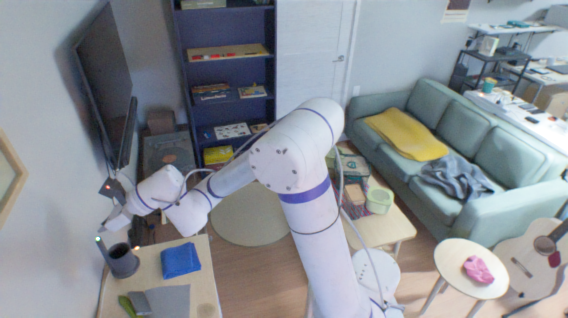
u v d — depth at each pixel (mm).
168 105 2701
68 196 1076
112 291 1197
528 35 3441
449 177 2249
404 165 2484
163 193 971
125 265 1221
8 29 861
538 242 1933
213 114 2857
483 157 2381
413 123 2790
